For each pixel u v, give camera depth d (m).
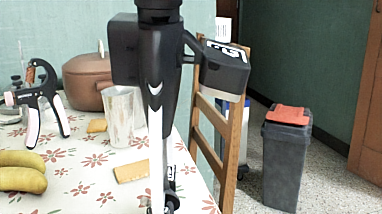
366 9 1.922
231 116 0.658
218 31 1.640
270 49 3.151
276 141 1.519
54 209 0.417
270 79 3.203
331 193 1.792
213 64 0.241
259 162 2.158
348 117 2.150
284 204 1.622
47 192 0.456
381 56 1.716
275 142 1.524
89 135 0.657
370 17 1.897
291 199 1.590
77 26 1.000
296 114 1.554
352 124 2.118
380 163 1.800
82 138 0.643
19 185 0.443
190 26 1.121
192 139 1.028
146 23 0.233
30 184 0.436
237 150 0.677
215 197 1.773
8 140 0.639
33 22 0.957
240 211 1.649
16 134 0.669
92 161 0.546
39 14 0.956
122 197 0.441
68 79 0.777
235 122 0.654
